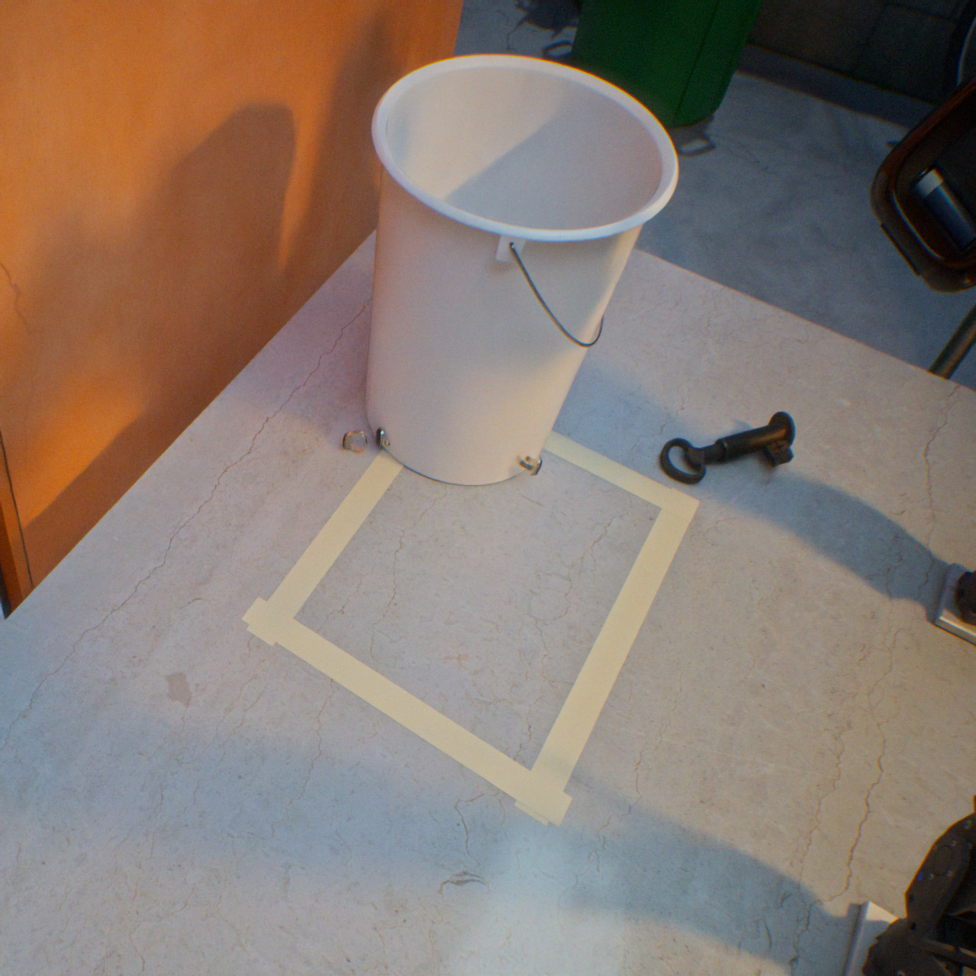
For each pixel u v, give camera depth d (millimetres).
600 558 899
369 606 860
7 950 682
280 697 805
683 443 969
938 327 2405
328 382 1026
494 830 742
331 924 698
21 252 805
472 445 901
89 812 742
